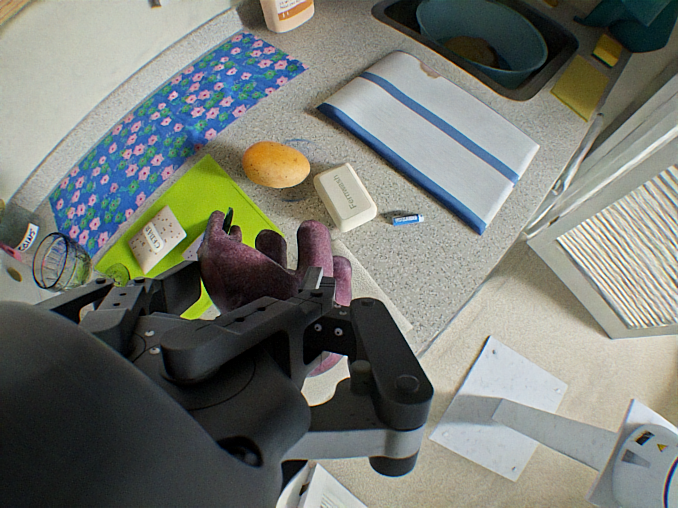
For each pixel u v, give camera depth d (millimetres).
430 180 430
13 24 260
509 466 1023
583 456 533
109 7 352
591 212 867
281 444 50
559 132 457
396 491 1046
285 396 60
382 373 67
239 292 140
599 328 1168
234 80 521
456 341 1216
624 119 618
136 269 424
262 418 53
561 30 549
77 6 313
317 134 471
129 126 512
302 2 512
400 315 378
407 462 61
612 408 1047
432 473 1059
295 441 54
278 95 502
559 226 1053
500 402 1114
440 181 429
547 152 446
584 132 456
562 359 1149
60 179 492
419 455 1088
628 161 658
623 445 414
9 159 383
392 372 68
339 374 361
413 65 496
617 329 1068
